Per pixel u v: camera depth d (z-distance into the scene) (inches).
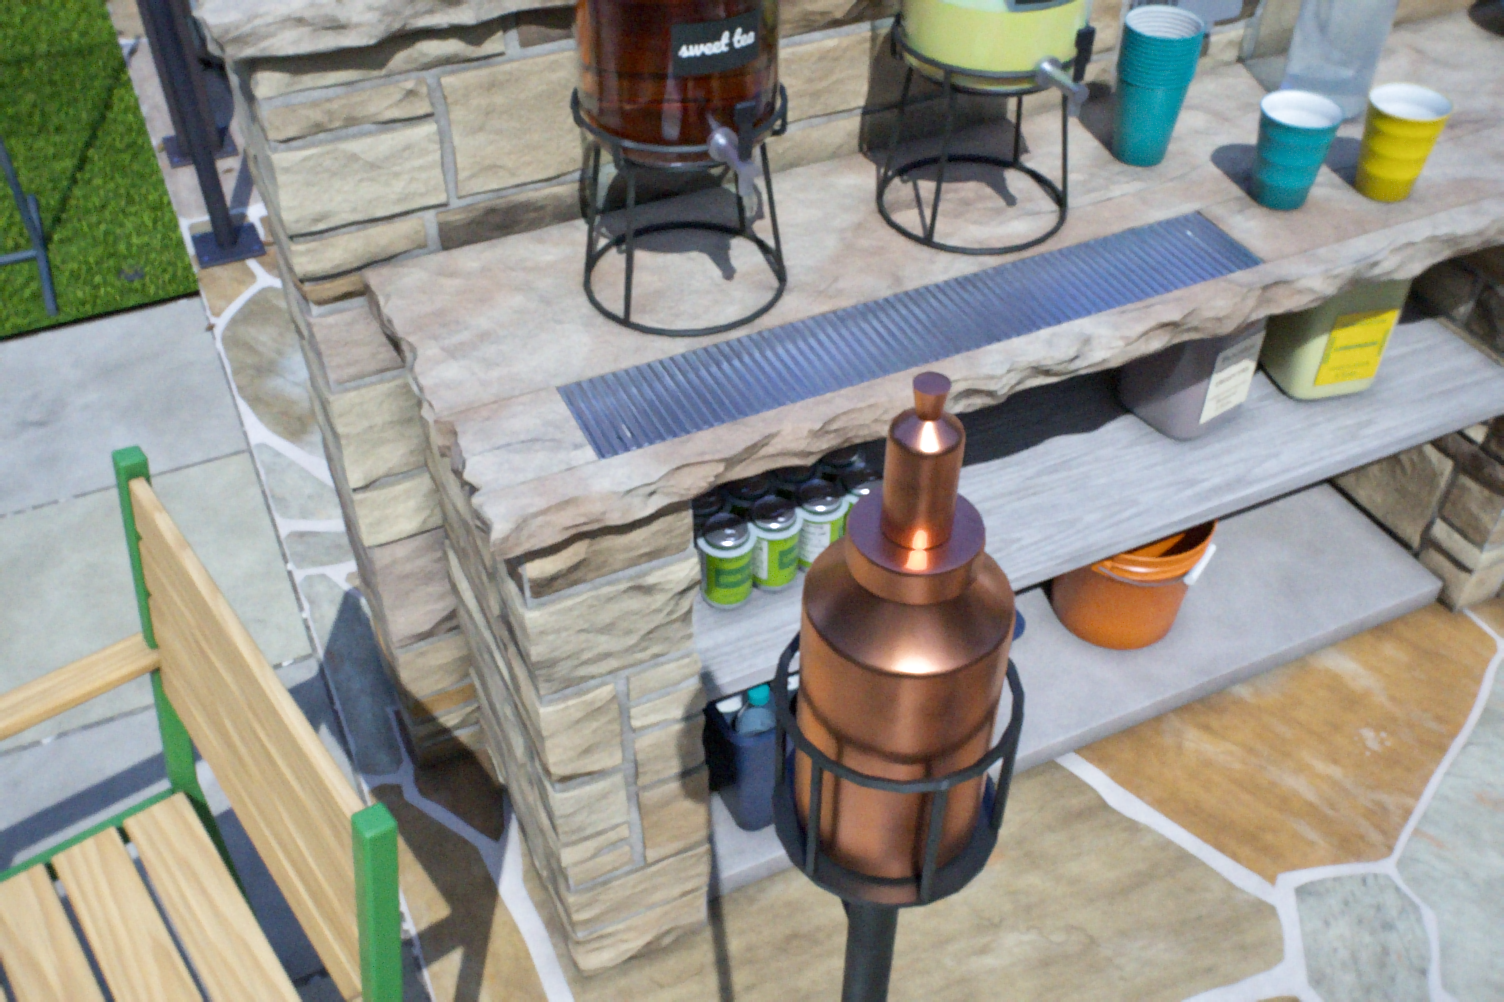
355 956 47.03
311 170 59.70
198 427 111.37
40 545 101.42
